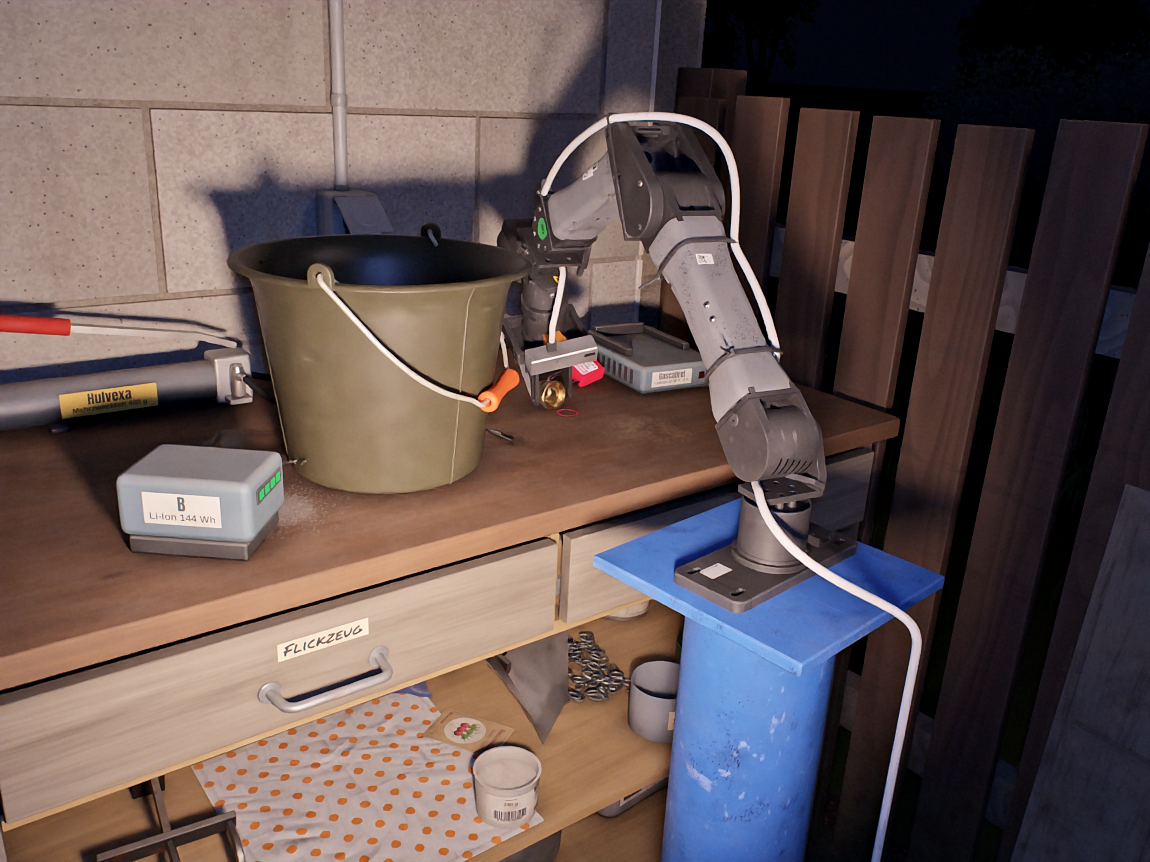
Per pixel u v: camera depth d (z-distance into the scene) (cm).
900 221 138.1
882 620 81.4
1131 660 103.9
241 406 129.0
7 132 117.3
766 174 155.9
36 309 125.3
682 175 94.0
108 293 129.5
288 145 137.7
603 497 107.1
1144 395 116.0
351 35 138.8
